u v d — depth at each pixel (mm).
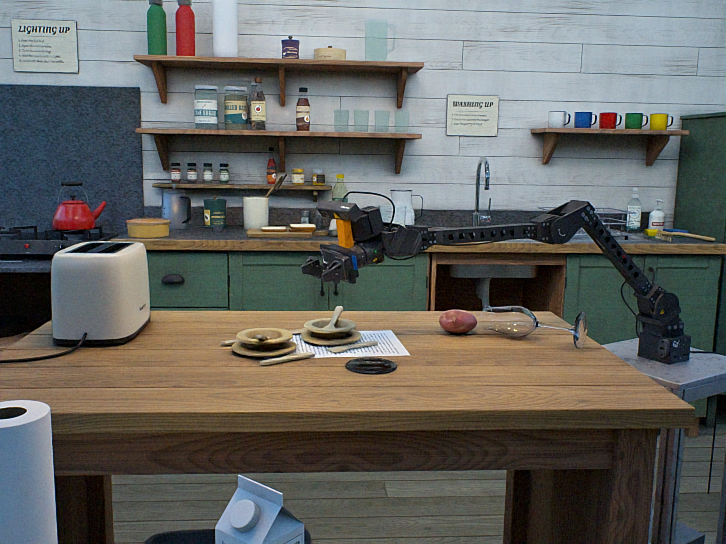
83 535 1778
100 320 1490
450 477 2873
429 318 1814
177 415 1138
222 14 3266
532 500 1851
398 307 3111
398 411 1162
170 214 3332
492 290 3750
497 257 3120
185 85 3495
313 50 3508
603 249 1817
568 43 3587
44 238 3423
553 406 1191
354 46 3518
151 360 1412
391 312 1874
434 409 1168
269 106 3537
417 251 1598
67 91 3453
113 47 3445
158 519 2508
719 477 2914
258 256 3031
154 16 3262
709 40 3628
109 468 1201
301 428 1155
